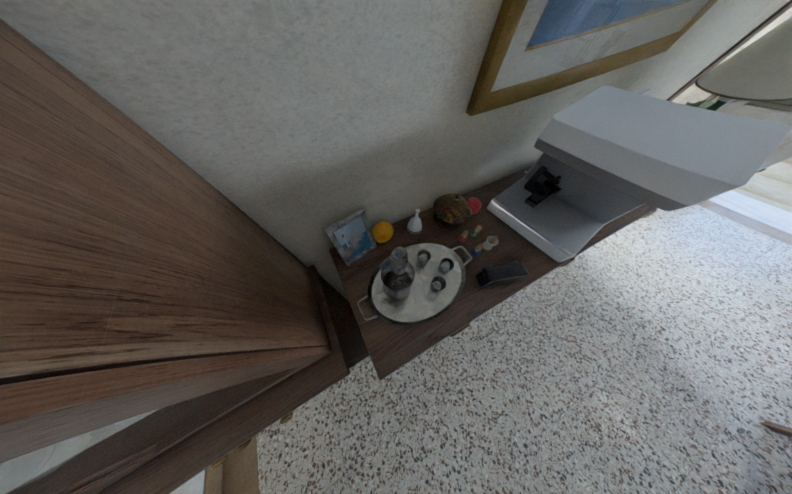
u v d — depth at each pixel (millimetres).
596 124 438
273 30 232
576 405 1124
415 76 343
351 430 1034
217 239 269
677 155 380
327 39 257
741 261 1649
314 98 298
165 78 227
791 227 1831
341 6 242
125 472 393
